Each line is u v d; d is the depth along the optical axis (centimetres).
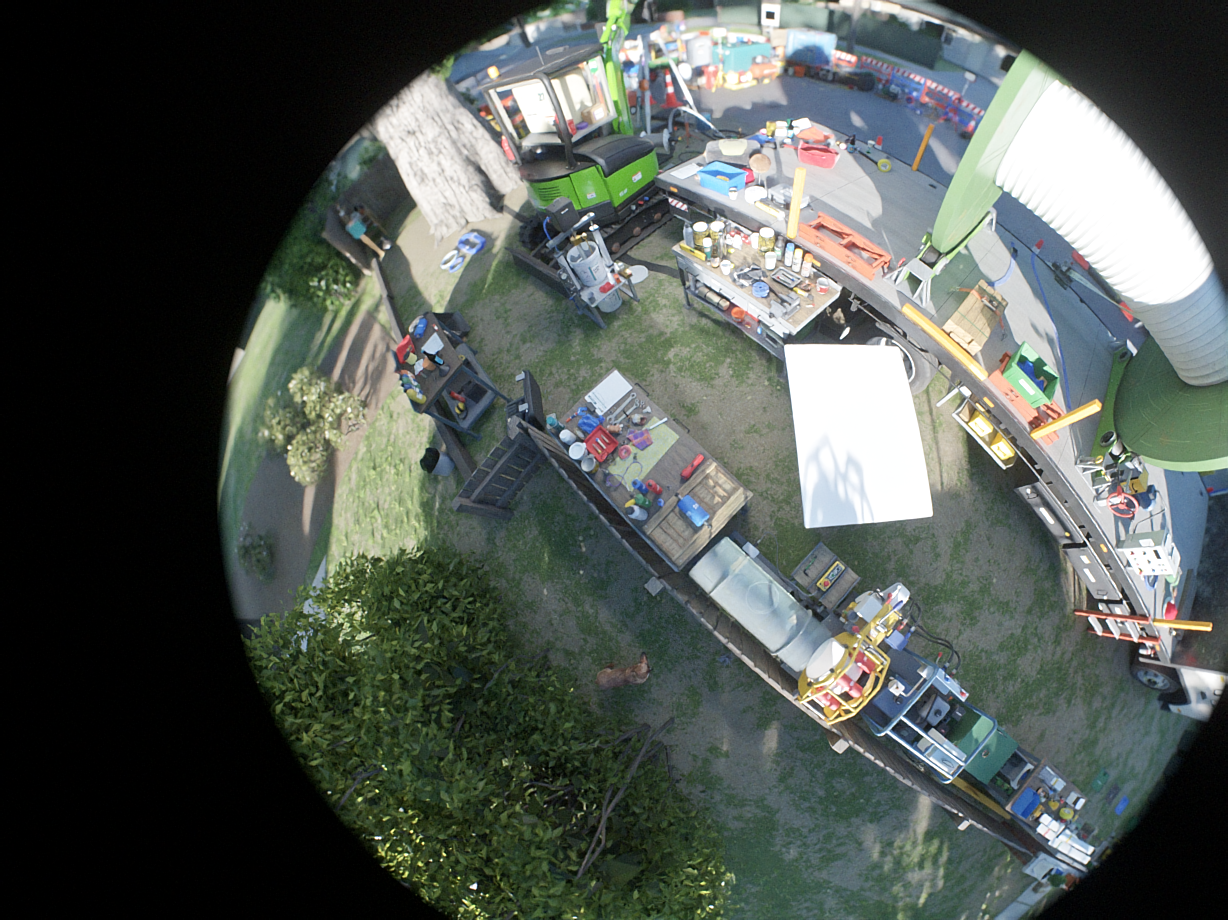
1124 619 185.7
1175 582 155.9
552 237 318.2
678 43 503.6
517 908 64.9
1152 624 157.5
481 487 226.2
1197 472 185.8
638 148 234.8
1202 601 142.1
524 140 214.1
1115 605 203.0
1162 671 173.3
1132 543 156.7
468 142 265.2
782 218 224.9
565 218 200.1
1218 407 74.8
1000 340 206.2
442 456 270.8
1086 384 201.2
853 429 218.5
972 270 220.5
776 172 243.2
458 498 209.8
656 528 203.7
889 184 243.4
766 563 267.8
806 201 224.7
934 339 204.4
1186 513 177.0
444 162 257.3
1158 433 123.5
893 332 227.9
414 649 120.1
